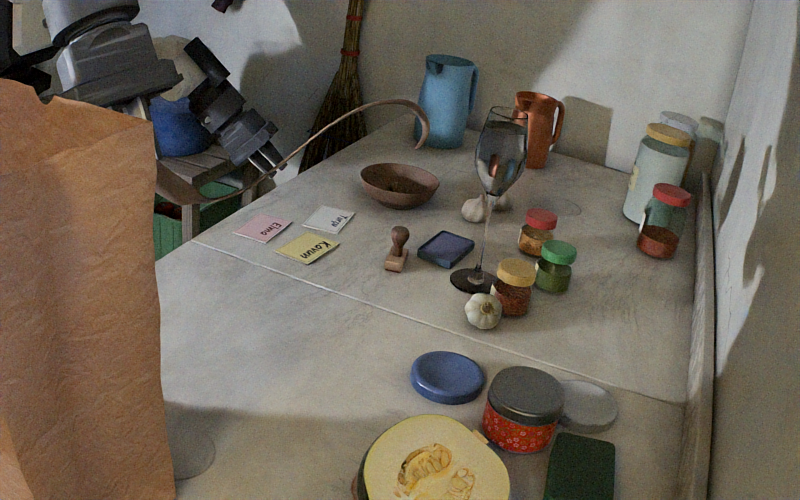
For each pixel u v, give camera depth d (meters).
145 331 0.474
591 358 0.875
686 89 1.448
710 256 1.071
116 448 0.492
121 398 0.479
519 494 0.648
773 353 0.545
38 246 0.366
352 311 0.898
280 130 1.902
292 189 1.211
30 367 0.375
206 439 0.652
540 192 1.364
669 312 1.009
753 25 1.231
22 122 0.481
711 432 0.689
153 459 0.536
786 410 0.453
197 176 1.684
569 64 1.533
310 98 1.825
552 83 1.567
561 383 0.795
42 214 0.367
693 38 1.394
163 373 0.728
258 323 0.843
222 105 1.167
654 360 0.888
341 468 0.650
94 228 0.405
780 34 0.885
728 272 0.909
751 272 0.747
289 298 0.903
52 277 0.395
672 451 0.726
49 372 0.399
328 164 1.338
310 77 1.800
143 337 0.475
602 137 1.573
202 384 0.725
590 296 1.020
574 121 1.584
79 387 0.442
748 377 0.609
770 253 0.671
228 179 2.041
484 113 1.662
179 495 0.580
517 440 0.692
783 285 0.579
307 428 0.693
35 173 0.351
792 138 0.686
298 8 1.729
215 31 1.851
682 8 1.376
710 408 0.707
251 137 1.196
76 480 0.456
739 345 0.697
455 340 0.873
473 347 0.864
